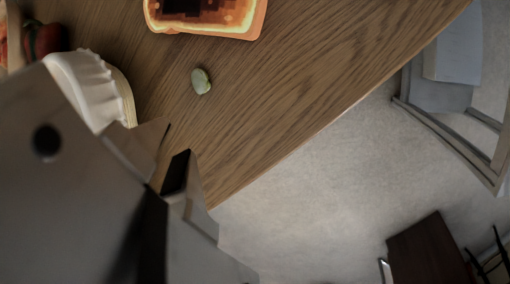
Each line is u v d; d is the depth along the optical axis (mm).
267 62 179
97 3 188
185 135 233
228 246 1510
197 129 225
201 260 51
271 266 1505
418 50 139
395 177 954
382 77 158
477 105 673
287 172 1097
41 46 172
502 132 199
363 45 152
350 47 156
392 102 796
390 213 1048
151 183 286
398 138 874
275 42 170
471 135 738
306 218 1200
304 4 151
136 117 238
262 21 163
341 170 1017
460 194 874
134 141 56
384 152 920
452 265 614
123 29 196
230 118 210
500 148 204
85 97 140
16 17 179
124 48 206
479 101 661
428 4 118
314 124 192
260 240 1384
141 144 63
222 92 201
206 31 159
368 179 999
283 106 192
